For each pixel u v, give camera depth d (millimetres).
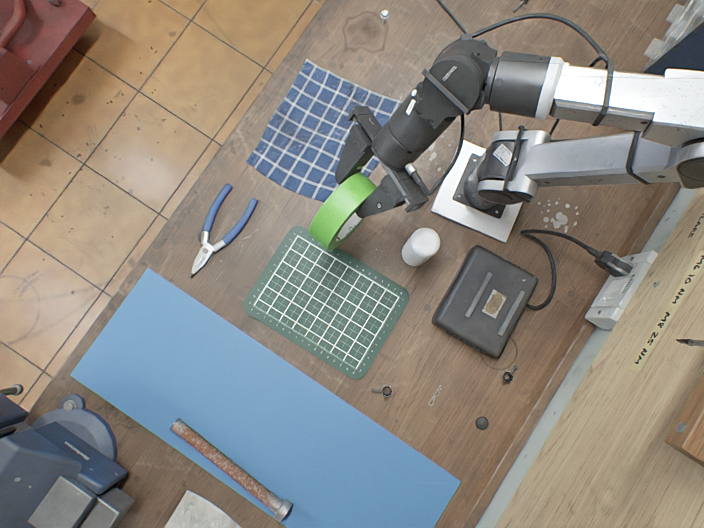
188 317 816
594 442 550
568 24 482
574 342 774
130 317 815
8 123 1613
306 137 850
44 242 1738
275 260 824
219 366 807
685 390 470
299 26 1832
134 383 803
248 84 1806
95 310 1712
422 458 791
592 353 741
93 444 772
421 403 802
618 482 477
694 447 361
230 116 1795
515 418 800
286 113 856
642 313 622
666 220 785
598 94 452
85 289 1720
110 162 1771
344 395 803
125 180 1764
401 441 794
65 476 679
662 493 421
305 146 849
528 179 654
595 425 568
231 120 1790
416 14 878
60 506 671
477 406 802
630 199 841
